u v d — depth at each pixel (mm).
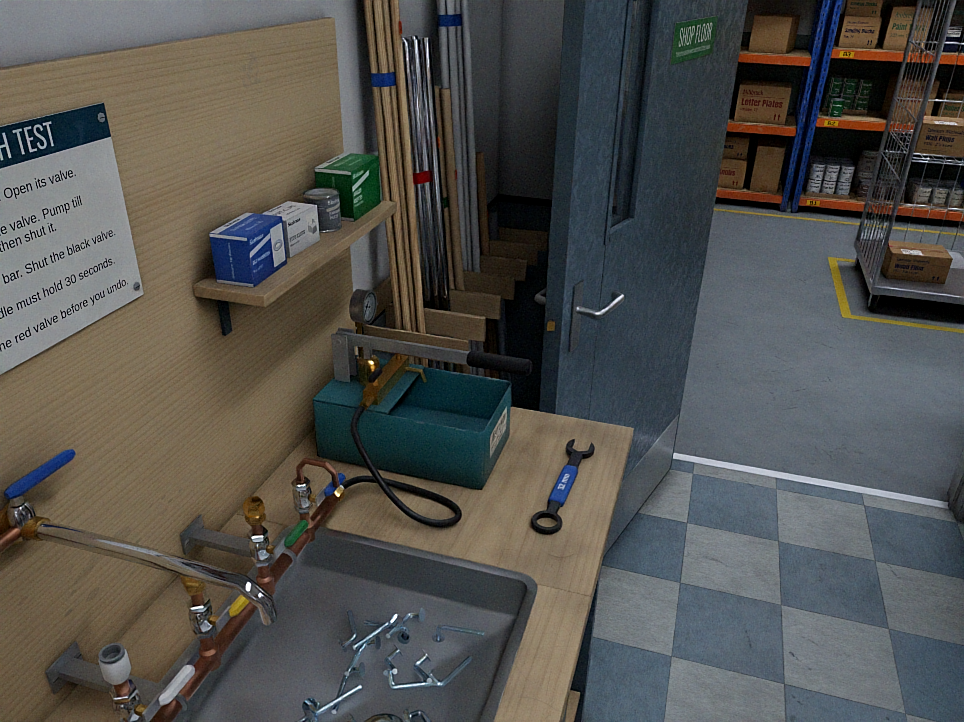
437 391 1542
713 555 2530
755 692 2066
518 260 2124
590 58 1473
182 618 1112
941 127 3855
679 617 2293
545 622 1118
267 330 1323
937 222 5727
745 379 3574
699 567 2480
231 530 1280
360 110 1570
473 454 1350
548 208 2640
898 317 4216
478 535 1280
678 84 1898
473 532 1287
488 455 1382
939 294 4089
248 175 1198
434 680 1100
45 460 898
